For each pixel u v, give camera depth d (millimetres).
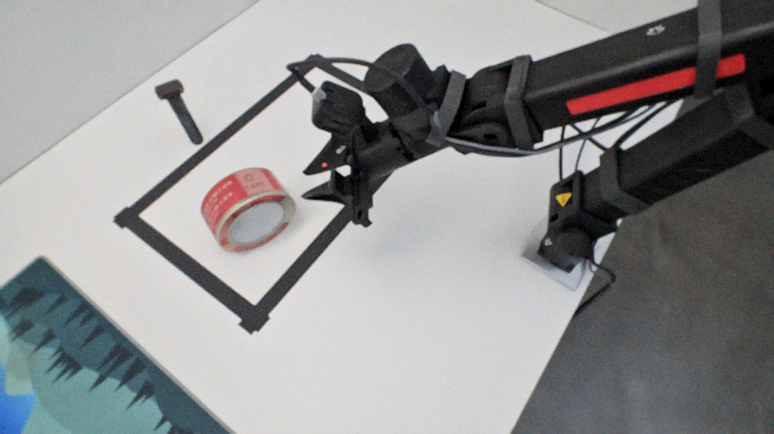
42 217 654
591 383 1228
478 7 926
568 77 363
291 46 853
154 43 777
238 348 565
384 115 769
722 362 1263
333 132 443
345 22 892
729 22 302
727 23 302
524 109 385
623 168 458
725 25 302
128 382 540
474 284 616
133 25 728
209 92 788
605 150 487
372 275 619
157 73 810
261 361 558
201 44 851
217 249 634
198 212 664
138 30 740
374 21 896
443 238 651
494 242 649
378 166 485
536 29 894
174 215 661
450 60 842
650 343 1287
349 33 876
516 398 542
